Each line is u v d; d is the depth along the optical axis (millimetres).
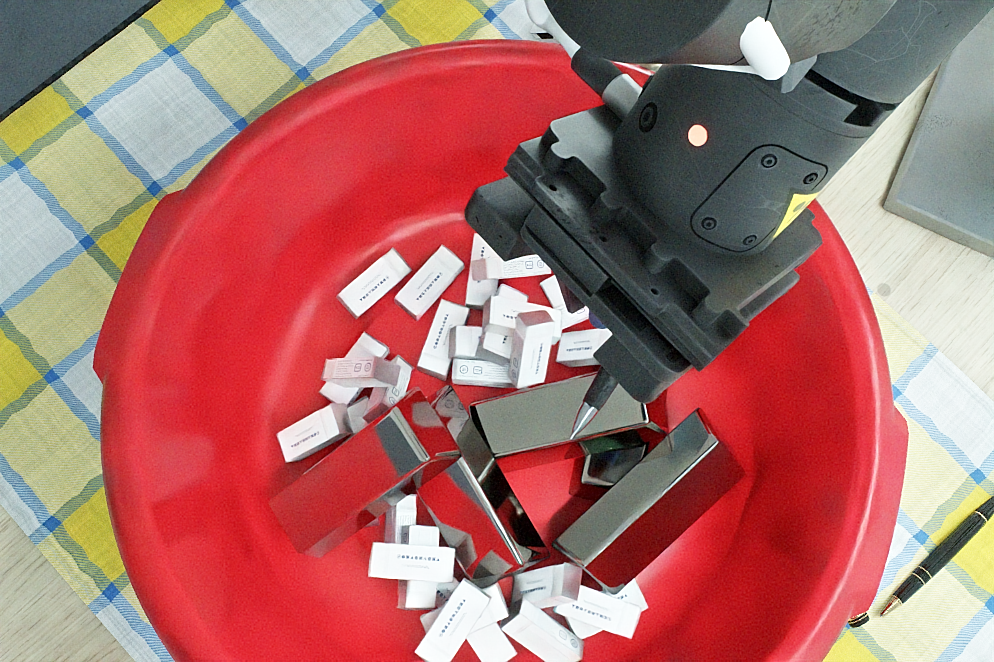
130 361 431
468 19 635
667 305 234
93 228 591
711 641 474
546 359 538
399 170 546
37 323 576
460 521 516
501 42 477
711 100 225
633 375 245
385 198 567
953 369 591
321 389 571
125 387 428
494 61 475
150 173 601
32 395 565
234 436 537
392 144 520
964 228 595
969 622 555
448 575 502
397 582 546
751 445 553
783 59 170
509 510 519
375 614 541
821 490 462
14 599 539
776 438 523
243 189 467
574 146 250
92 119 604
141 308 437
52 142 599
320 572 545
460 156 550
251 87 618
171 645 406
